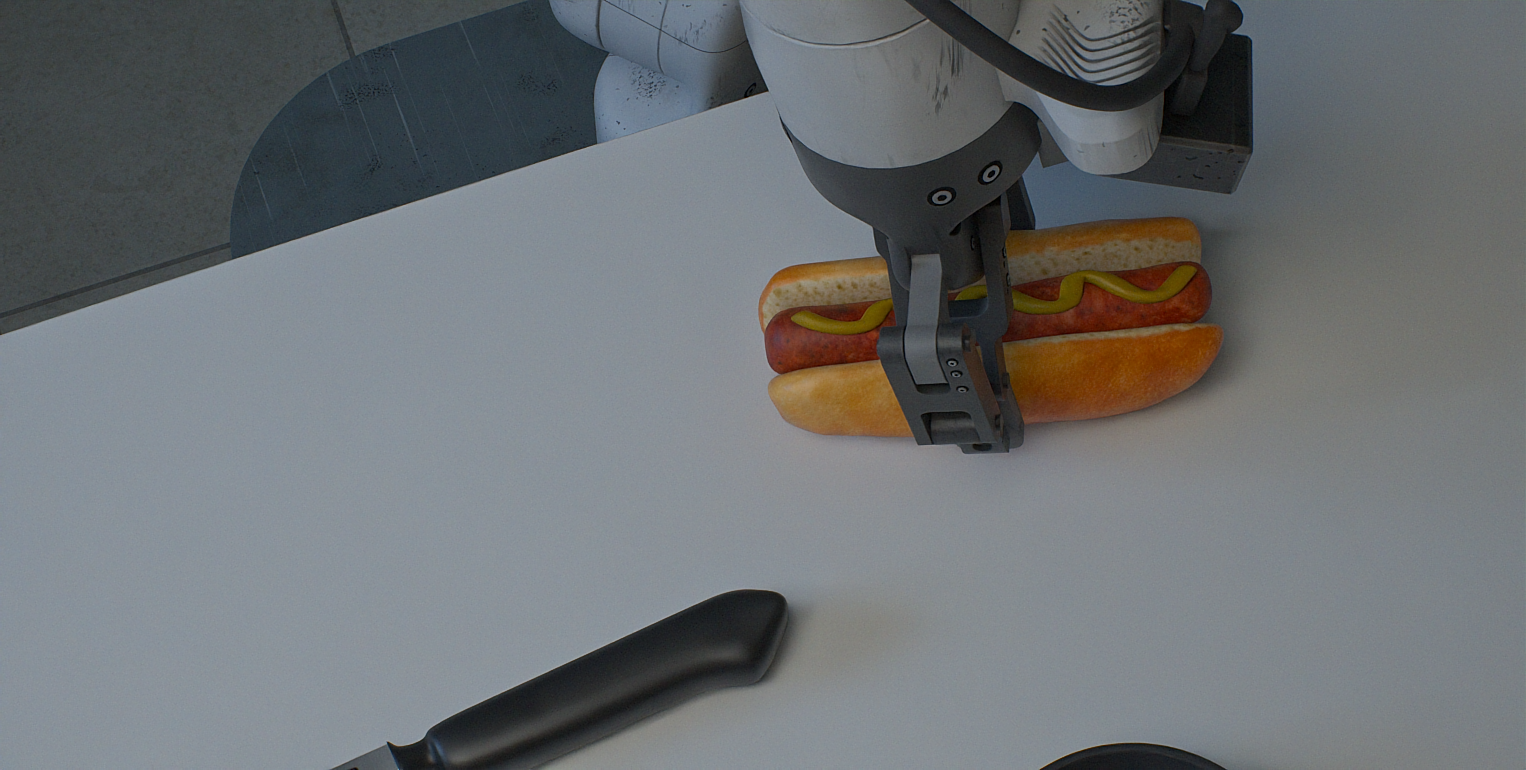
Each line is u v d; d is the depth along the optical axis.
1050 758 0.773
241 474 0.818
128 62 1.825
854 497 0.816
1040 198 0.873
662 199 0.871
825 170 0.695
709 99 1.112
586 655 0.766
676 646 0.764
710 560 0.805
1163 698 0.783
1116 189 0.875
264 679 0.783
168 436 0.824
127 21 1.843
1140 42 0.654
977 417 0.733
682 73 1.103
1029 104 0.672
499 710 0.755
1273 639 0.793
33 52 1.829
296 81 1.817
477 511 0.812
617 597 0.798
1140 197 0.874
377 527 0.809
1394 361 0.843
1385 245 0.866
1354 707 0.782
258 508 0.812
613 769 0.770
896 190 0.689
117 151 1.786
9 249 1.745
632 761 0.771
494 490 0.816
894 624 0.795
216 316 0.847
